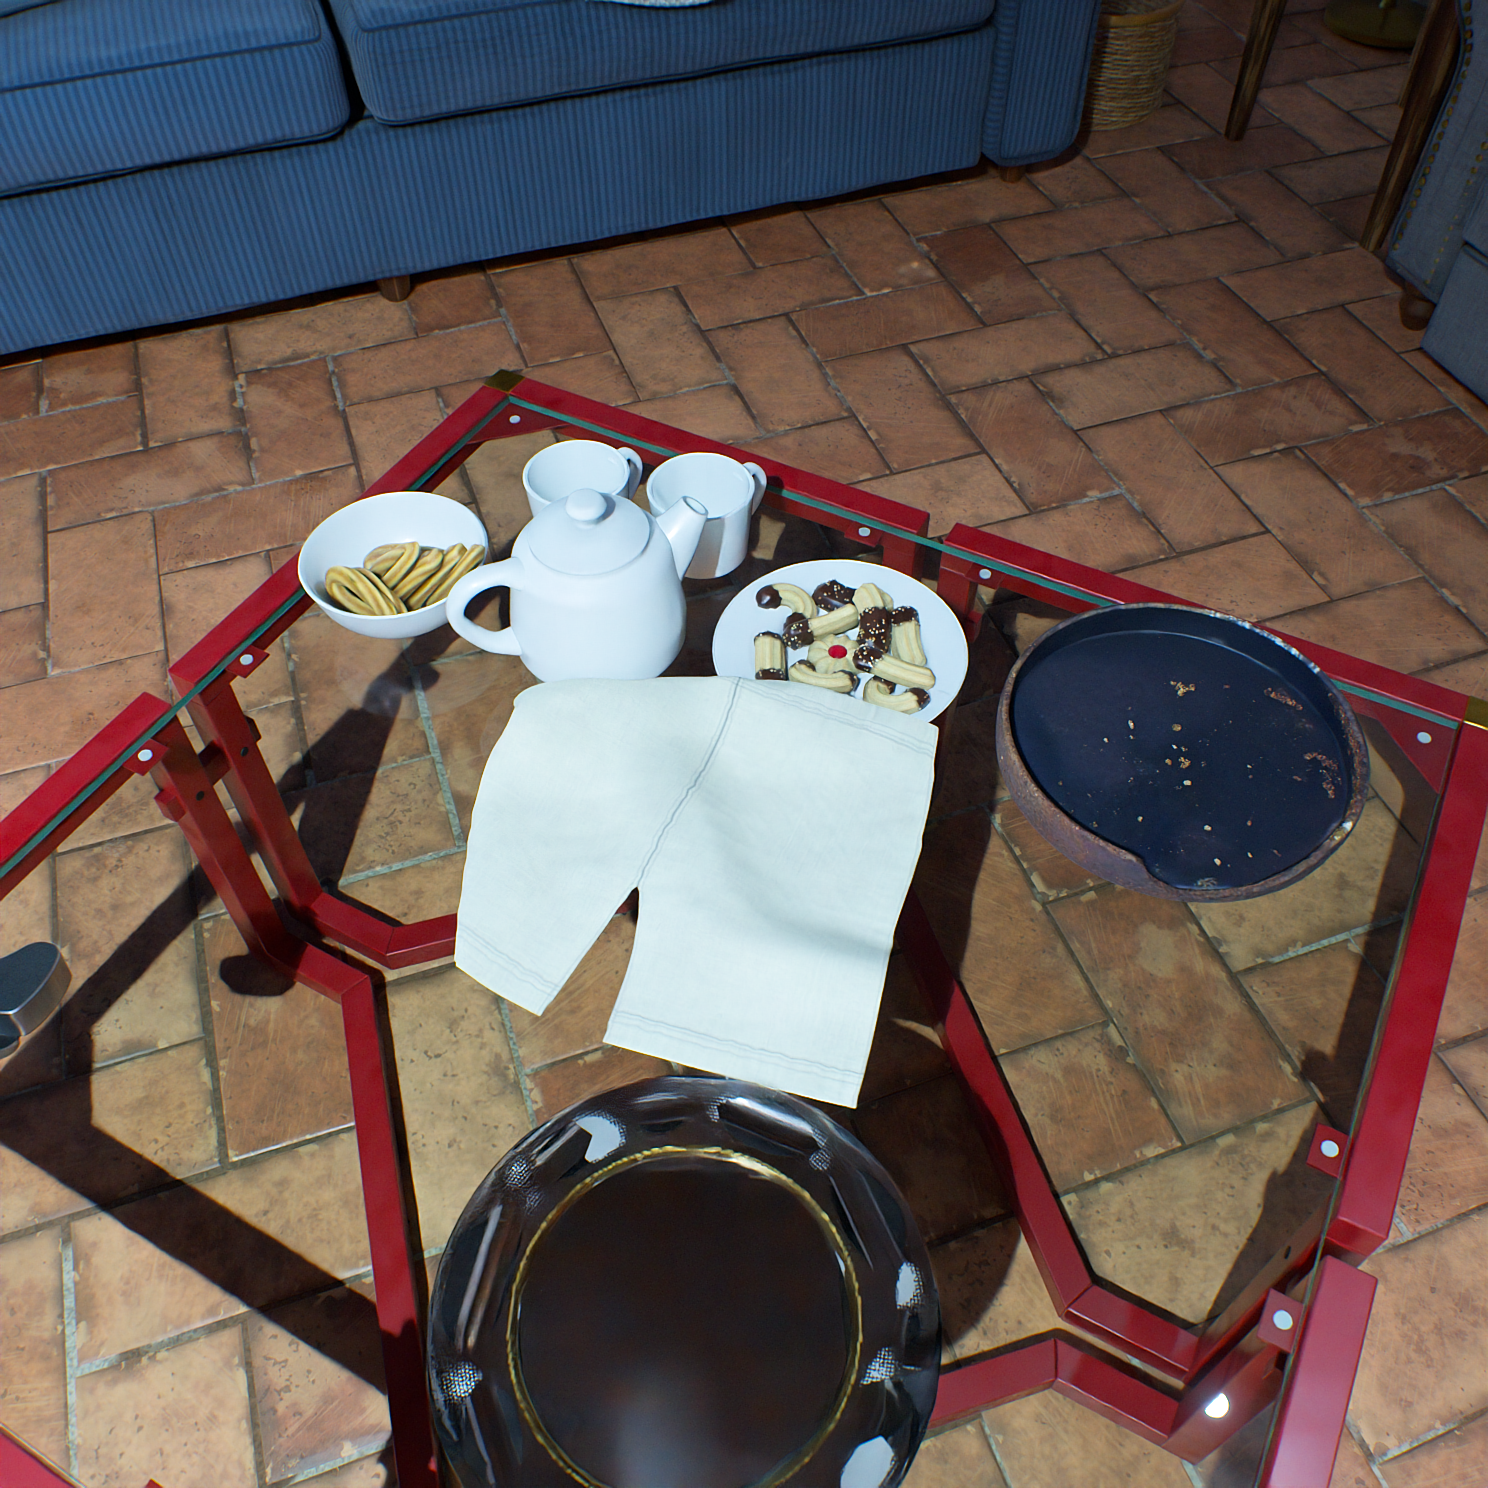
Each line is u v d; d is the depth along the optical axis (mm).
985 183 2280
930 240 2161
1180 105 2464
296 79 1713
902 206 2231
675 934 875
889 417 1860
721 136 1996
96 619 1615
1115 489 1758
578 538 959
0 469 1803
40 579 1663
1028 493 1753
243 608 1098
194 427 1859
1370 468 1782
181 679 1052
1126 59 2307
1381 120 2423
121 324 1898
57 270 1807
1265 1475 688
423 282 2093
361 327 2014
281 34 1697
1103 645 1024
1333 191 2257
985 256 2128
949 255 2131
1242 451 1806
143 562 1680
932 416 1860
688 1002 860
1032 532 1703
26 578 1664
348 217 1889
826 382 1914
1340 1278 746
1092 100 2357
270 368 1947
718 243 2159
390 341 1990
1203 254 2129
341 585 1064
